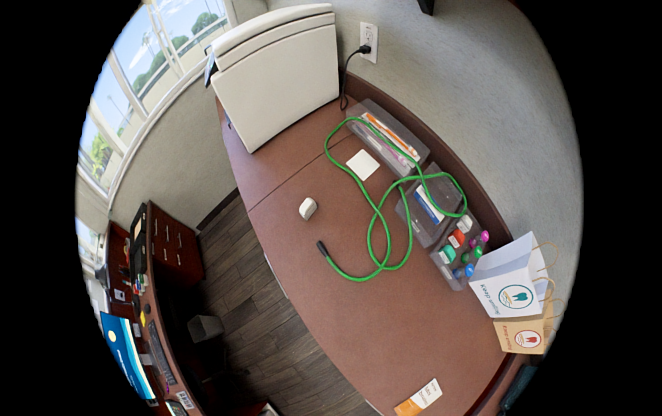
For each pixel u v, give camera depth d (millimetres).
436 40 200
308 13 270
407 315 287
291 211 407
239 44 248
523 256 131
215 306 1092
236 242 1329
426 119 367
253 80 332
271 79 363
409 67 311
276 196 428
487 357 169
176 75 1494
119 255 414
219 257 1280
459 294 280
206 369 749
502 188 228
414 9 181
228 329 1010
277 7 509
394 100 418
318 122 524
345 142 479
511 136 159
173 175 850
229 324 1031
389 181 417
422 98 338
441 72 244
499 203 249
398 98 410
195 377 403
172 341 607
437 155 378
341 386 802
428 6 140
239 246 1313
